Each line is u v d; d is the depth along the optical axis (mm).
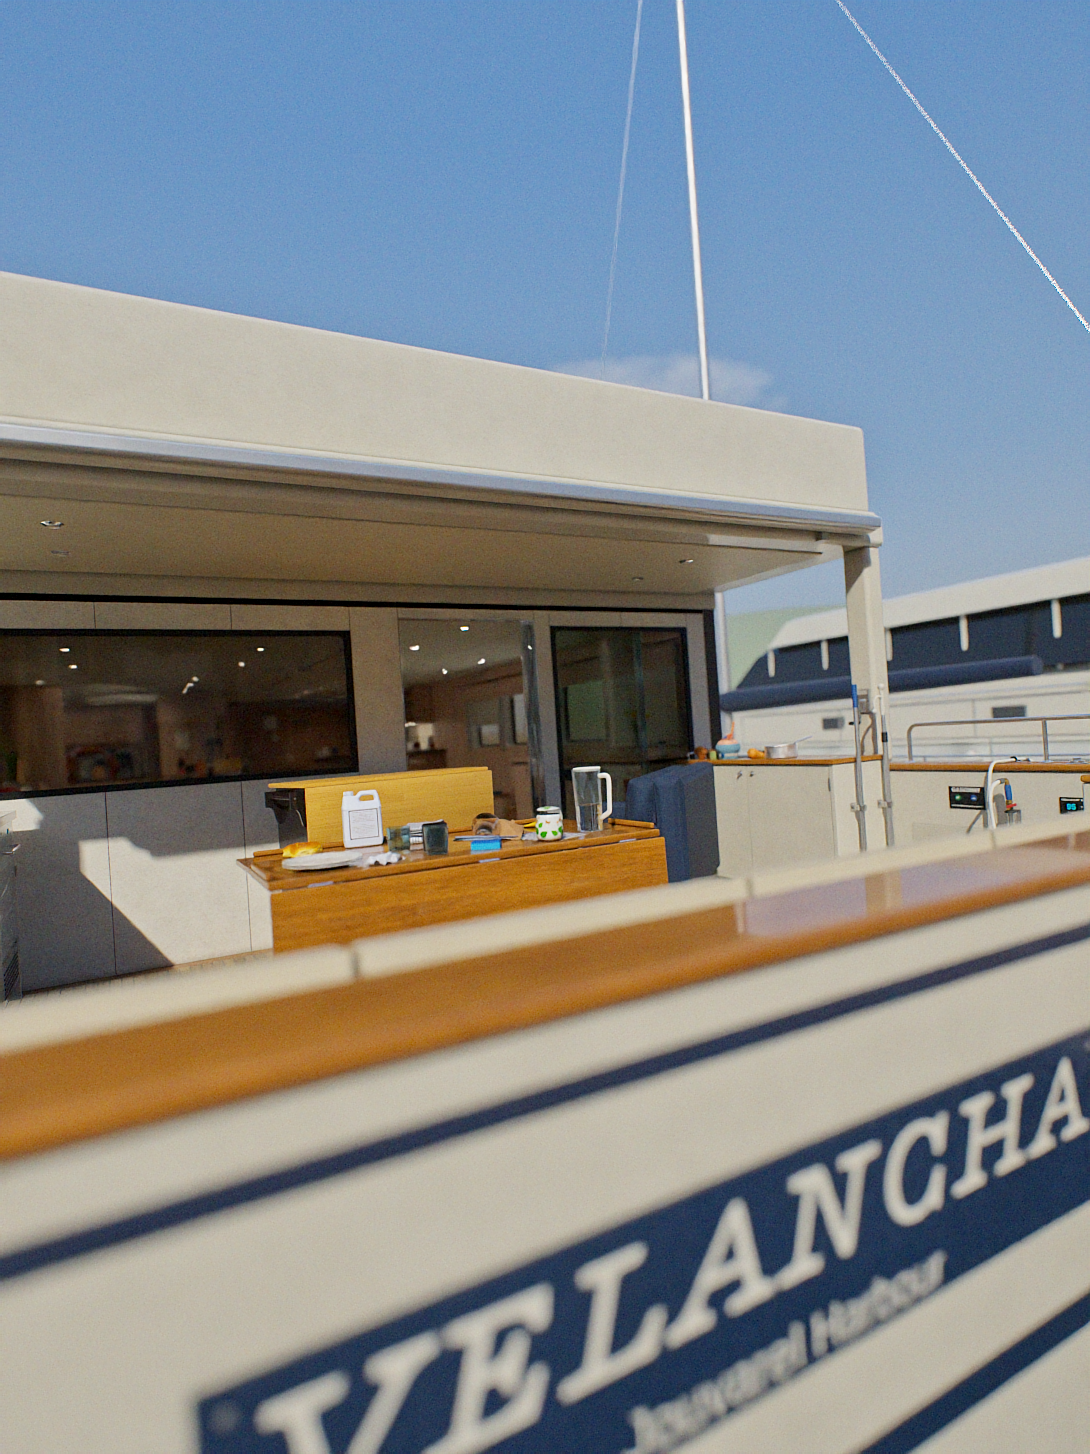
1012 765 3988
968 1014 1275
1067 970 1407
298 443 3229
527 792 7679
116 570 4097
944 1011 1247
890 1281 1156
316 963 1122
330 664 7709
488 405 3640
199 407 3058
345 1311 799
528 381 3744
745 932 1114
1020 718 4042
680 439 4159
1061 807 3798
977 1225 1253
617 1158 956
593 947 1087
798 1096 1096
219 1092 734
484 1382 857
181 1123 737
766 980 1077
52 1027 970
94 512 3133
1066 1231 1376
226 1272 749
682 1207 988
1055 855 1530
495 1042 887
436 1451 829
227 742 9868
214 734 9806
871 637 4754
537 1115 903
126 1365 708
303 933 2310
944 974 1245
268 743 12423
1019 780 3974
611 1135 953
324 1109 797
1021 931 1349
